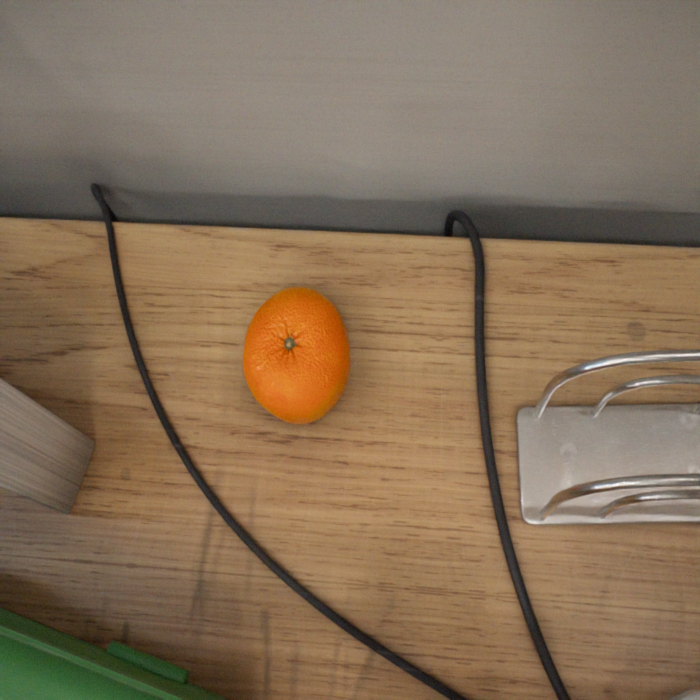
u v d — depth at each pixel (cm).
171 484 45.4
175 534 44.7
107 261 49.3
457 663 41.8
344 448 45.2
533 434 44.3
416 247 48.1
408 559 43.4
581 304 46.4
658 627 41.6
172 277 48.7
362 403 45.8
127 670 34.8
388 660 42.1
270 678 42.3
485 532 43.5
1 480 37.7
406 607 42.8
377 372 46.2
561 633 41.9
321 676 42.2
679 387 44.8
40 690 33.3
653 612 41.8
